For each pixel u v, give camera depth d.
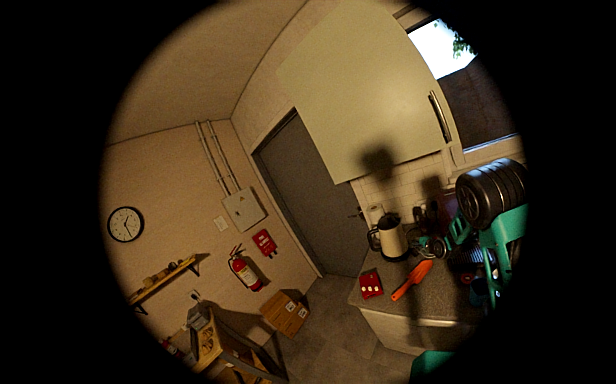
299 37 0.620
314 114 0.547
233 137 1.476
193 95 0.797
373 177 0.827
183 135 1.030
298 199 1.506
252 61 0.823
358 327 0.924
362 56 0.332
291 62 0.473
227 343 0.789
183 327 0.559
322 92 0.479
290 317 1.126
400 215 0.816
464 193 0.148
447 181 0.567
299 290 1.608
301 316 1.220
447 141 0.312
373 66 0.334
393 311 0.374
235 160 1.448
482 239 0.121
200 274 0.903
